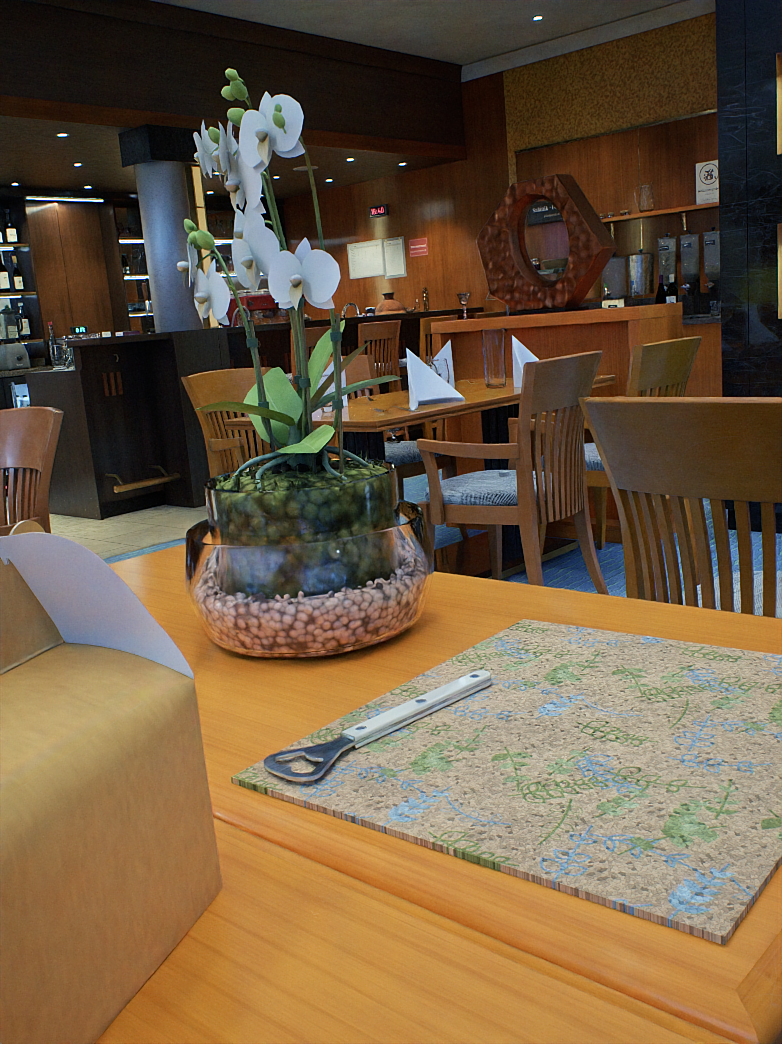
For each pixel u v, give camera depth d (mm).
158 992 411
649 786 541
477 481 3440
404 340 8118
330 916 454
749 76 4052
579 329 4494
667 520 1676
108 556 5086
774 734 591
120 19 5804
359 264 9257
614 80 7263
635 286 7063
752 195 4139
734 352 4324
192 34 6179
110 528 5849
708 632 790
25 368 7977
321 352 867
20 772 365
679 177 7072
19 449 2752
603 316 4274
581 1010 380
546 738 612
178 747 446
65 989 368
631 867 465
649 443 1611
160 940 428
